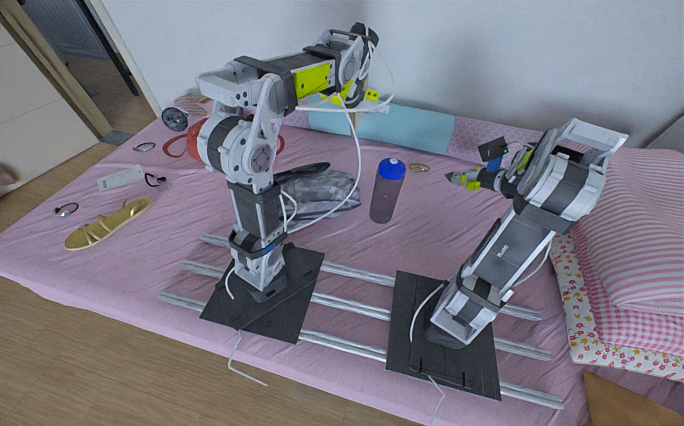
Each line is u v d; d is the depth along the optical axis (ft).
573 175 1.064
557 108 3.002
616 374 1.815
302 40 3.190
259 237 1.541
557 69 2.728
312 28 3.060
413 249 2.406
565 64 2.679
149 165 2.947
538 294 2.165
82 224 2.426
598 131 1.098
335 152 3.261
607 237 1.677
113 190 2.707
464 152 3.049
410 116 3.070
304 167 2.672
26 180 5.103
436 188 2.924
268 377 3.254
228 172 1.086
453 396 1.700
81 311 3.663
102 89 7.559
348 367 1.782
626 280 1.495
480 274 1.447
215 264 2.224
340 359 1.811
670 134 2.733
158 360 3.324
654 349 1.485
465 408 1.659
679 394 1.757
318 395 3.158
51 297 2.657
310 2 2.869
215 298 1.951
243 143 1.049
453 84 3.107
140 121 6.624
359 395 1.751
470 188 2.266
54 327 3.519
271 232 1.523
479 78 2.985
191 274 2.160
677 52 2.393
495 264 1.391
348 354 1.834
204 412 3.013
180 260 2.238
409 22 2.765
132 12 3.502
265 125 1.083
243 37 3.355
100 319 3.606
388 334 1.929
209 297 2.044
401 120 3.076
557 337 1.957
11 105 4.591
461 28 2.685
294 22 3.063
